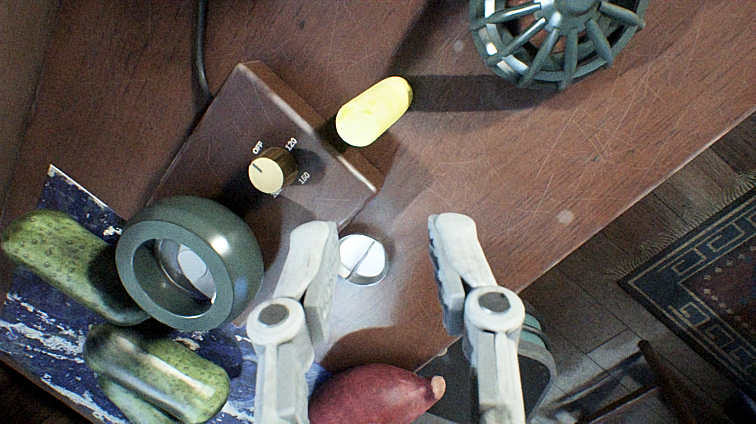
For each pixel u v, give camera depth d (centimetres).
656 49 23.2
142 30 29.3
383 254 32.5
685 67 23.3
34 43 31.4
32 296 44.2
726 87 23.3
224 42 28.4
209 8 27.6
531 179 27.7
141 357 36.2
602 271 109.5
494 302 8.8
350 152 27.7
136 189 35.3
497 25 23.8
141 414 40.0
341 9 25.9
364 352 37.4
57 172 36.3
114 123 33.0
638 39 23.2
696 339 111.1
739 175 93.2
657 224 101.5
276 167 25.2
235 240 26.2
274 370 7.9
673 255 103.2
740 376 112.8
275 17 27.0
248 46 28.1
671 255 103.3
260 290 32.2
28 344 48.0
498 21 20.8
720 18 22.1
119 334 35.9
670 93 24.0
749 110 23.5
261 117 26.2
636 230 103.2
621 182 26.6
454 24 24.9
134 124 32.6
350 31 26.3
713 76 23.2
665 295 107.9
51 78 32.5
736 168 92.7
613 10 18.9
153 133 32.6
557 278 113.2
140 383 36.2
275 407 7.2
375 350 37.0
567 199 27.8
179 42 29.1
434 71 26.2
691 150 25.0
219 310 27.0
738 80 23.0
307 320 10.2
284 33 27.3
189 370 38.0
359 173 26.6
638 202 100.3
